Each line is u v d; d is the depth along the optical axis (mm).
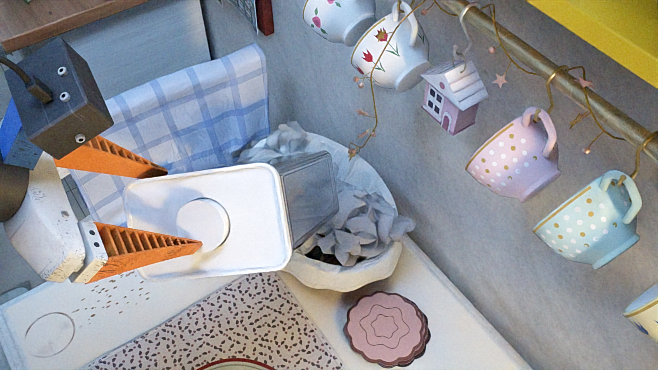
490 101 716
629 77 543
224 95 1041
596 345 762
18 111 399
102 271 462
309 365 874
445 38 732
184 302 936
